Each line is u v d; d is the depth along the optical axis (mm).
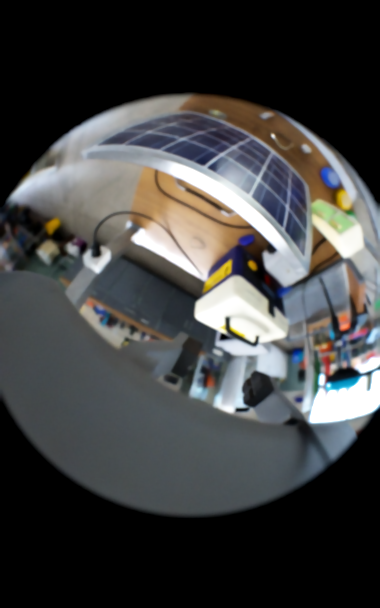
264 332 419
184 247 514
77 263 1277
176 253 553
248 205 103
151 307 1658
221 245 458
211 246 475
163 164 82
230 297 320
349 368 204
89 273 319
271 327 377
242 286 313
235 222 361
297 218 127
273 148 97
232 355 2400
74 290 279
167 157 73
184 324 1812
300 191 130
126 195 918
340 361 281
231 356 2409
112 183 771
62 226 1300
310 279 393
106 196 912
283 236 119
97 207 1039
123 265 1649
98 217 1180
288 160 109
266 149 98
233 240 423
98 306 1354
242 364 2051
